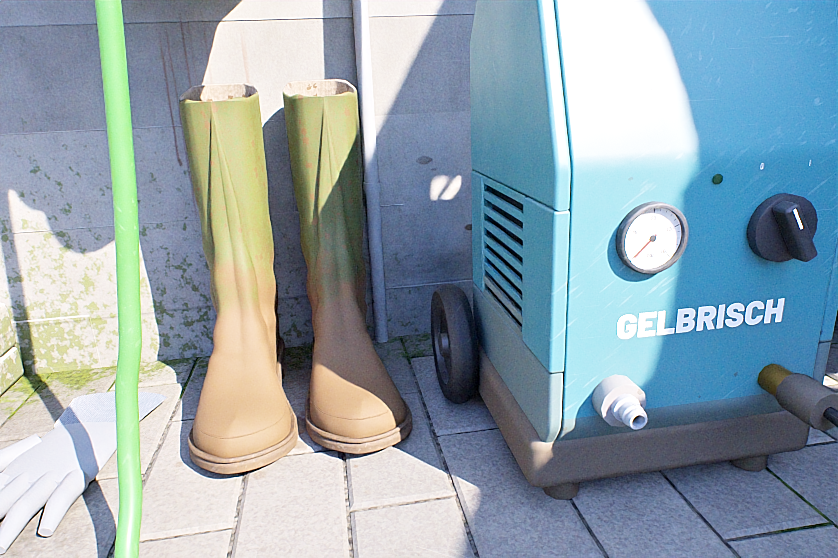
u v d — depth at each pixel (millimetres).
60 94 734
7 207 762
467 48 796
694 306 460
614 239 432
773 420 520
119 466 447
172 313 837
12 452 598
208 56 748
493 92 536
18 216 767
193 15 731
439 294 669
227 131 636
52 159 754
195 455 585
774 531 486
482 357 646
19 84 724
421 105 808
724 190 435
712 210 438
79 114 744
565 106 415
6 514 524
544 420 478
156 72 744
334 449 596
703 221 440
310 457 607
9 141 740
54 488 549
